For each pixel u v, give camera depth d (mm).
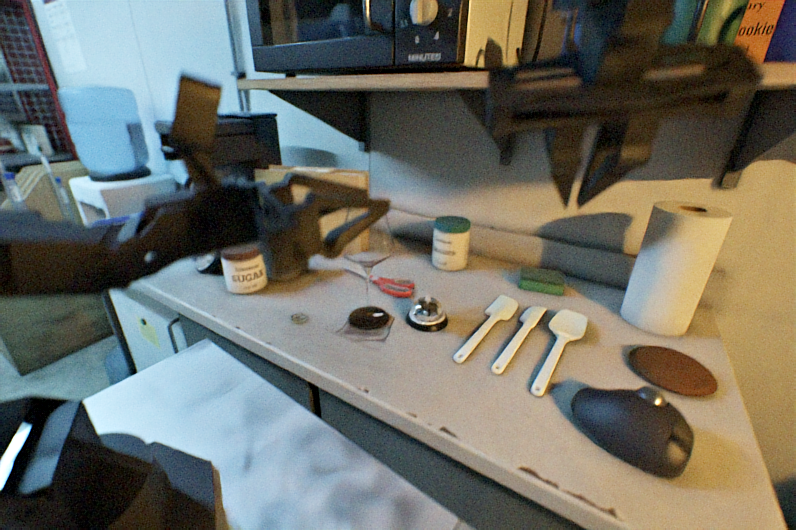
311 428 472
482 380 572
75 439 299
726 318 780
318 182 339
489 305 776
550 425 494
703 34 419
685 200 748
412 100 993
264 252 274
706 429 489
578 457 451
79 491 295
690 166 726
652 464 421
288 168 1027
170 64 1506
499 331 691
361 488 400
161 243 249
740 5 406
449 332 687
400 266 951
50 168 2076
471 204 1004
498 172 934
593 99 219
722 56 220
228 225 277
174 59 1481
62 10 1820
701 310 760
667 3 187
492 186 955
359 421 607
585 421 480
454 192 1019
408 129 1029
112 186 1529
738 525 380
